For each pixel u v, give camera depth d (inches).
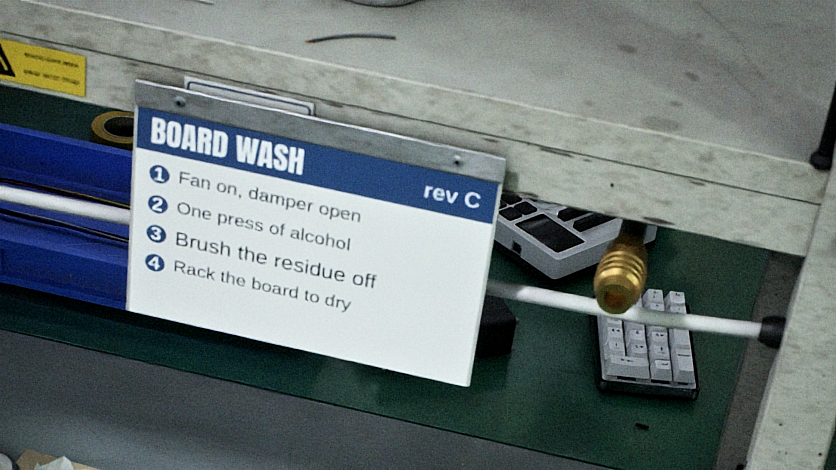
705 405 70.07
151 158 45.06
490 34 44.97
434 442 66.90
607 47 45.11
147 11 44.04
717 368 71.86
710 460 67.72
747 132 42.81
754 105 43.77
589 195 43.55
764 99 44.03
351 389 68.56
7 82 45.09
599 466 66.88
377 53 43.71
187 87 44.11
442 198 44.04
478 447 66.95
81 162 75.28
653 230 76.80
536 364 70.84
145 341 69.38
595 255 75.17
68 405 66.29
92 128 78.31
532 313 73.24
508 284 45.97
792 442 45.83
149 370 68.21
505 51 44.43
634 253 43.33
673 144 42.41
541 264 74.50
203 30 43.65
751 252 78.06
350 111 43.65
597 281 43.01
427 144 43.29
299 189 44.68
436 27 44.95
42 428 65.24
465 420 67.93
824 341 44.19
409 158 43.58
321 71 43.22
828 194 42.21
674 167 42.70
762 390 63.95
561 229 75.42
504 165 43.18
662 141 42.42
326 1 45.33
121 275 69.49
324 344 46.88
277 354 69.63
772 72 45.05
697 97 43.77
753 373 63.67
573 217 76.29
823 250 42.95
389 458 66.00
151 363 68.58
